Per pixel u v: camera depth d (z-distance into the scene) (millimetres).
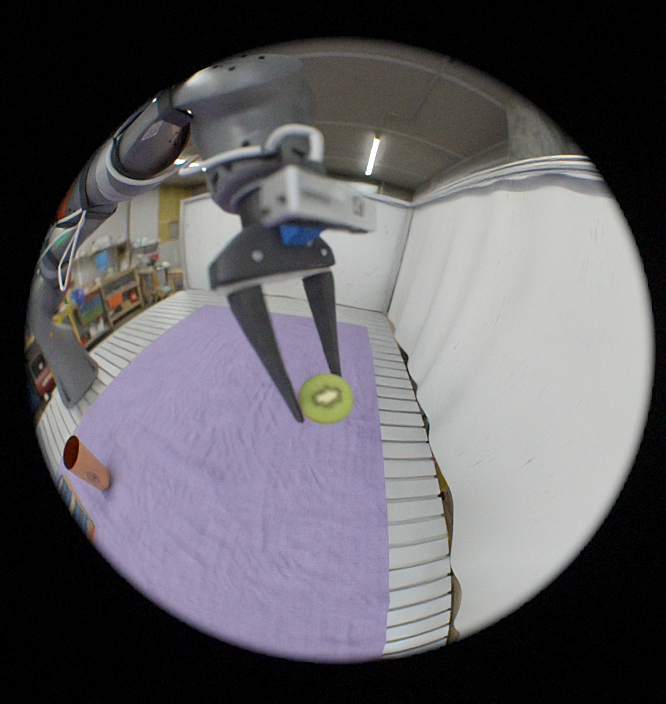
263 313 119
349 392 193
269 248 110
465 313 336
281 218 70
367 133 1160
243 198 101
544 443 118
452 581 305
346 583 125
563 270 105
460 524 189
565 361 111
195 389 376
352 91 455
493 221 228
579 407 80
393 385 521
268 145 63
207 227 735
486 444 219
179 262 3362
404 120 765
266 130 61
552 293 130
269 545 164
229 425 328
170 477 195
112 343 397
